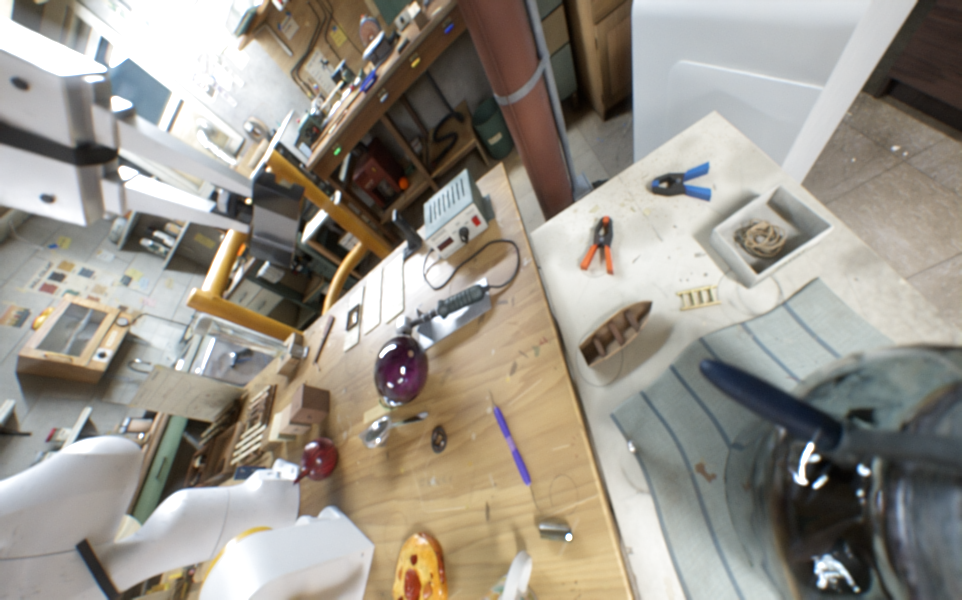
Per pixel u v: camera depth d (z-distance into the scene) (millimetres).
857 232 758
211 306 1059
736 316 289
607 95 1387
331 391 642
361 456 506
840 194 814
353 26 1515
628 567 793
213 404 977
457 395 438
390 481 447
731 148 356
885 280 228
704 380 285
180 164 189
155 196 190
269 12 1356
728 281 305
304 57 1551
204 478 864
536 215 1544
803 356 245
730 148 357
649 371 321
